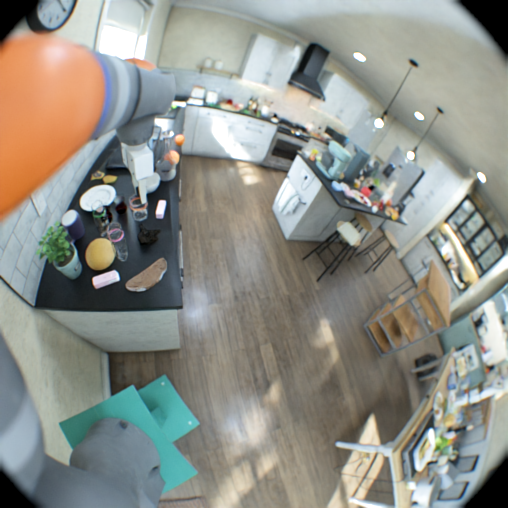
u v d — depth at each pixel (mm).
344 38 1176
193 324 1453
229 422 1078
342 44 1385
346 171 1996
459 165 2044
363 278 2555
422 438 520
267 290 1887
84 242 594
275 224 2550
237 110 2520
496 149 509
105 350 1026
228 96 2682
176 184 975
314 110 3173
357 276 2527
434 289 1306
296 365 1507
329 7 656
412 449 486
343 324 1936
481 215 1654
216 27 1583
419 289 1415
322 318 1896
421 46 430
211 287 1706
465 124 816
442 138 1869
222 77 2363
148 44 1115
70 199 663
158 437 348
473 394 564
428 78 767
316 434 1143
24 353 262
